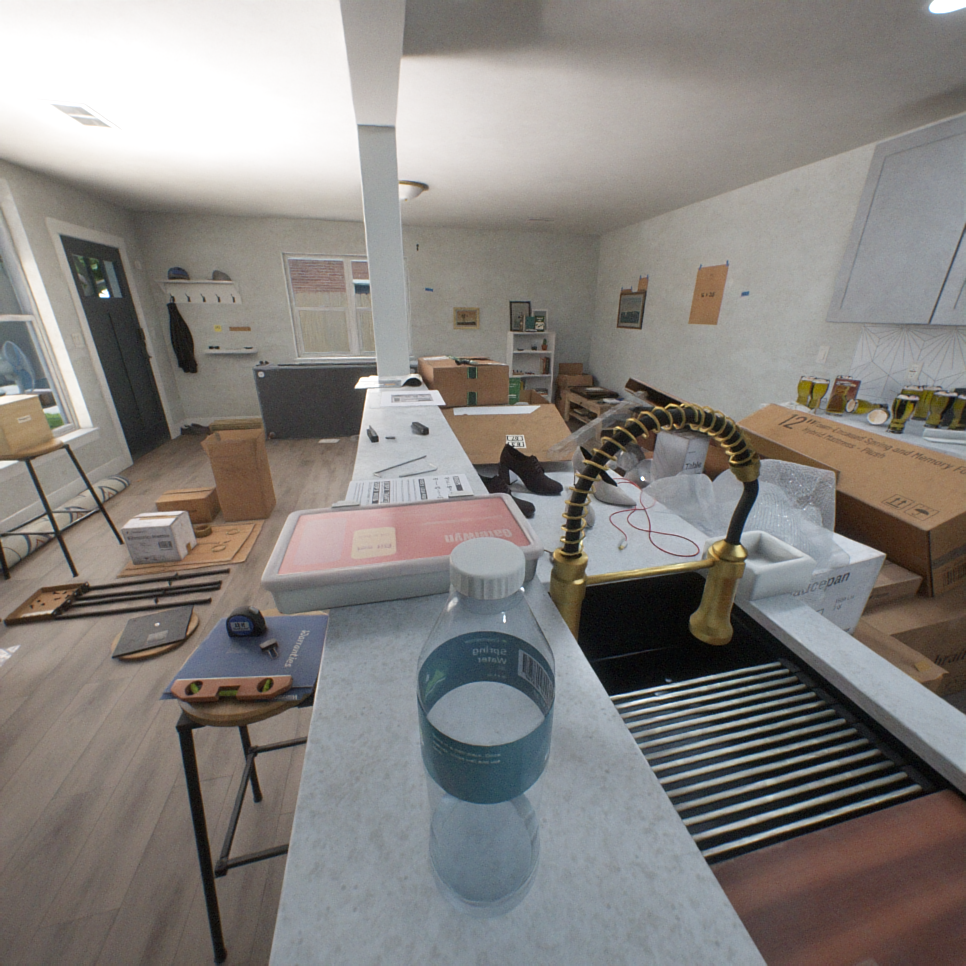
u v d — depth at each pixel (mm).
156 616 2092
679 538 1107
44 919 1083
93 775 1418
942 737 592
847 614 1271
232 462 2965
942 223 2054
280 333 5328
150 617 2085
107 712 1638
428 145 2697
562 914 223
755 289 3476
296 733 1564
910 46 1656
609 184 3485
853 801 681
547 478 1368
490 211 4471
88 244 3859
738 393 3726
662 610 1041
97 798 1351
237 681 854
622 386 5555
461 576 159
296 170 3209
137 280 4595
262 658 934
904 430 2163
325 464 4280
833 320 2579
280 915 222
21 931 1062
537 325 5879
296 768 1445
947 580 1586
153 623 2045
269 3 1457
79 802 1340
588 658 1040
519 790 180
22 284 3237
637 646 1067
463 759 170
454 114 2268
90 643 1974
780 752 619
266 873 1176
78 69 1873
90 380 3743
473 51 1715
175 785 1390
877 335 2639
